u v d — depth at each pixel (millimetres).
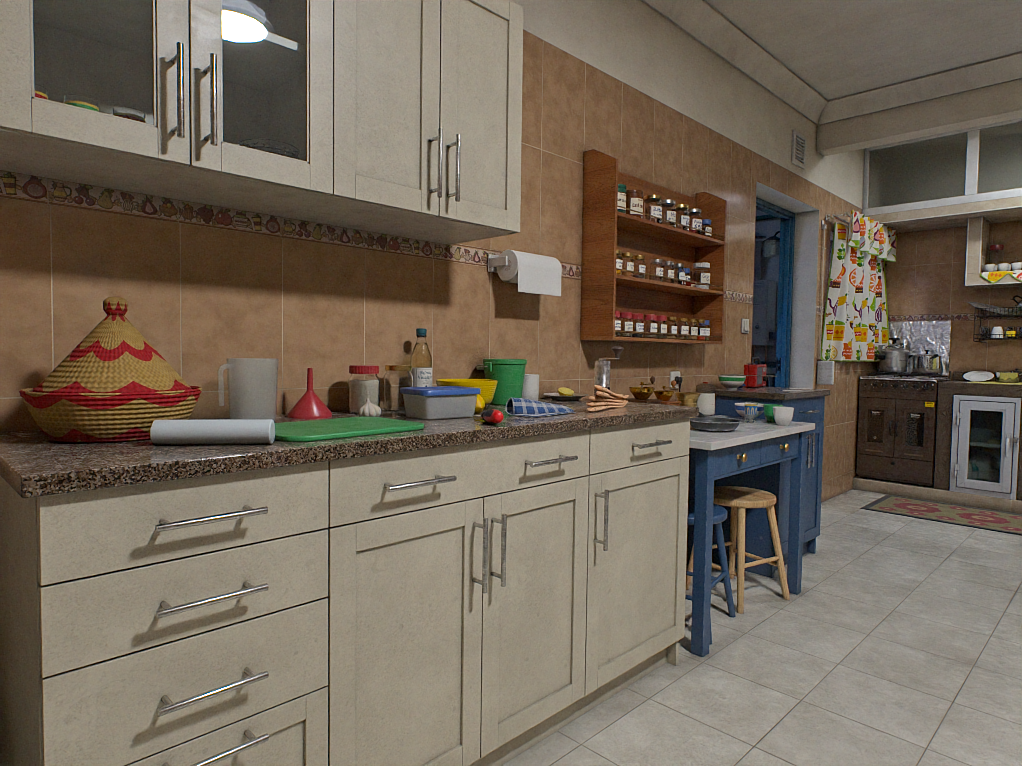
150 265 1461
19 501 984
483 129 1746
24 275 1299
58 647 898
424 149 1599
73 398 1093
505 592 1542
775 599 2761
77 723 918
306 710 1173
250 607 1090
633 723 1820
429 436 1323
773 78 3659
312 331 1751
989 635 2432
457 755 1442
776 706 1918
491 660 1506
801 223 4425
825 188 4405
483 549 1420
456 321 2112
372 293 1880
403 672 1335
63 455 1012
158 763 997
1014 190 4310
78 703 917
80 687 918
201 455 1030
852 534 3788
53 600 891
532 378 2219
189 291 1523
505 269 2165
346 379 1831
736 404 2940
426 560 1366
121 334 1203
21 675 1007
